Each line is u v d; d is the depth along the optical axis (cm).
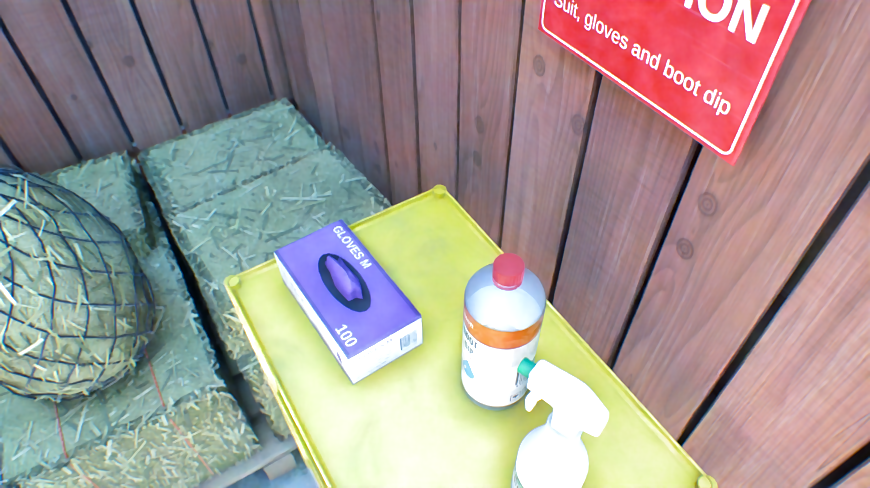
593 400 56.2
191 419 134.0
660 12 57.0
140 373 134.2
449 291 97.2
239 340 132.9
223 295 126.0
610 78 66.6
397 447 80.4
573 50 69.9
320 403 84.7
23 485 119.7
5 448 123.0
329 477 77.7
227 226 138.6
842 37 47.2
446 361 88.9
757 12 48.6
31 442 123.5
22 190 102.2
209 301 136.4
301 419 83.1
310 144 171.4
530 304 77.6
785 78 52.8
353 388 86.2
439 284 98.2
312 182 147.7
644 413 82.6
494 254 102.2
